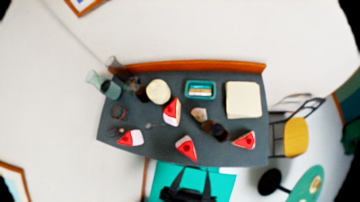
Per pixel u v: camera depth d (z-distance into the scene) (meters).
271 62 0.443
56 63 0.348
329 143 0.536
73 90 0.472
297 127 0.663
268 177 0.874
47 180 0.215
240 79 0.521
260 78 0.494
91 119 0.601
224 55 0.496
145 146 0.512
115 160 0.787
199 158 0.440
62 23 0.314
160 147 0.495
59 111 0.385
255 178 0.948
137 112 0.588
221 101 0.507
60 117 0.389
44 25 0.214
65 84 0.419
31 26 0.139
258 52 0.417
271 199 0.729
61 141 0.377
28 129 0.194
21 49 0.127
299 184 0.298
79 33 0.407
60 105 0.392
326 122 0.710
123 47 0.527
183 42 0.467
